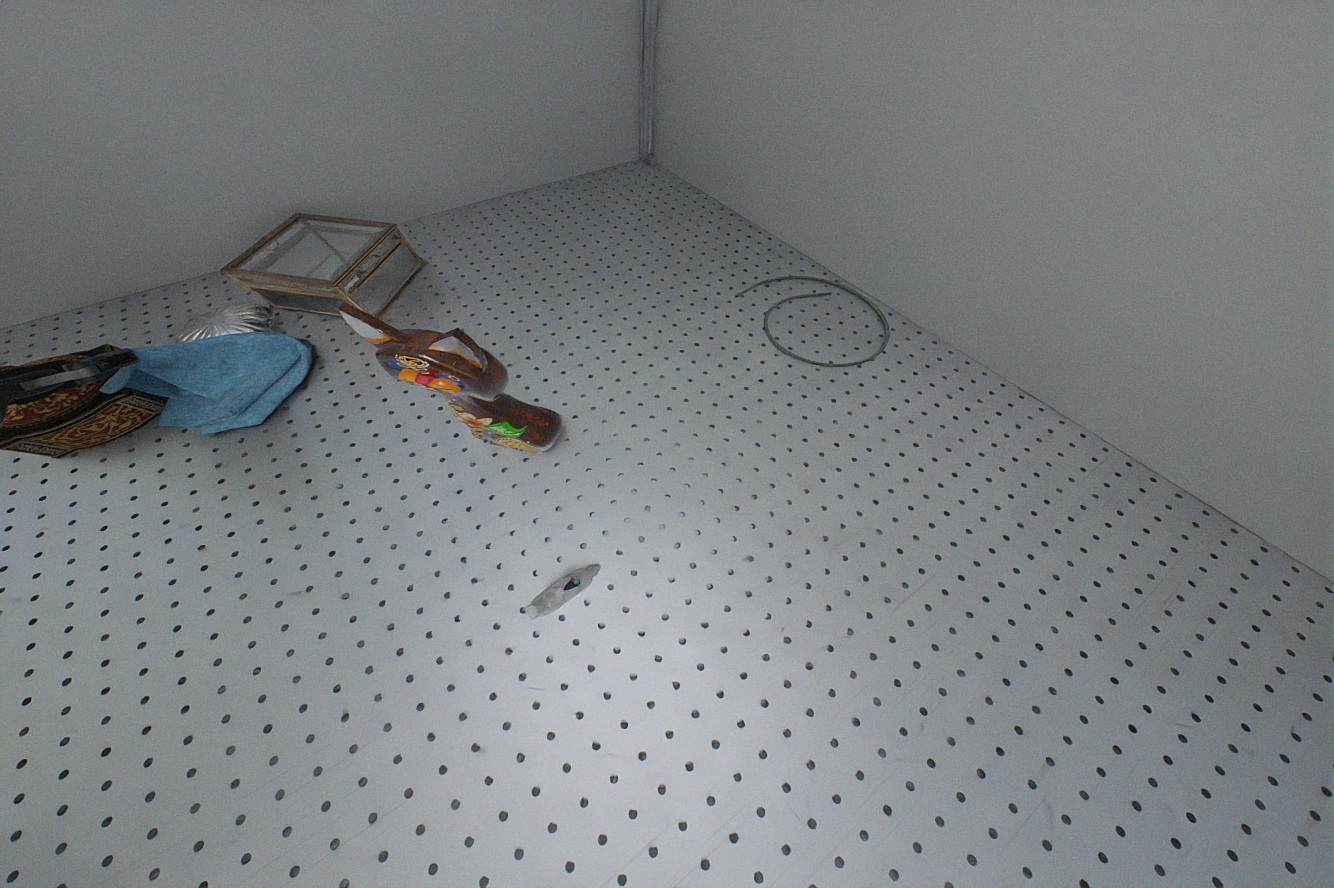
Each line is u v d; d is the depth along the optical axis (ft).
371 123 2.052
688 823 1.030
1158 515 1.519
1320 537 1.347
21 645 1.229
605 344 1.982
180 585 1.332
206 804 1.037
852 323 2.092
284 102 1.823
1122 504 1.542
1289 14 0.892
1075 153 1.278
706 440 1.678
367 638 1.253
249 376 1.773
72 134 1.590
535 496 1.527
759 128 2.156
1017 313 1.683
